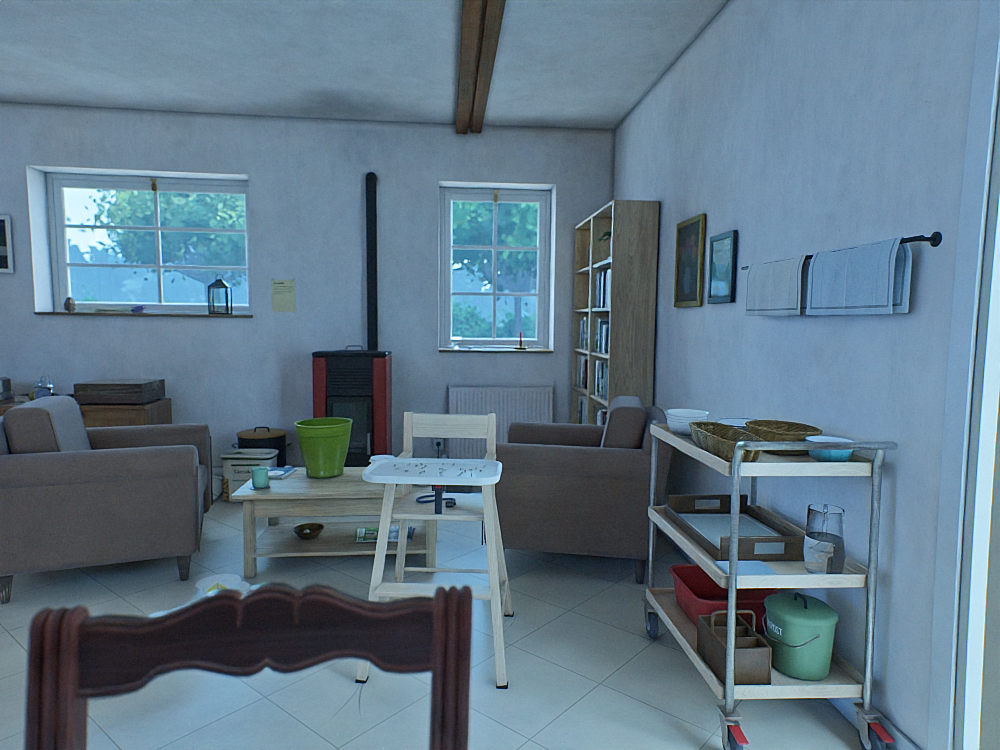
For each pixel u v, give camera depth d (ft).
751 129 9.221
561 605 9.530
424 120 15.989
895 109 6.330
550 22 10.720
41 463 9.436
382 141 16.176
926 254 5.899
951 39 5.679
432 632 2.440
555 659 8.035
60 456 9.575
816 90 7.647
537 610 9.358
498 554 8.879
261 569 10.804
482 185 16.804
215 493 14.863
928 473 5.863
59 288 16.597
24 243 15.738
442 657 2.405
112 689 2.301
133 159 15.765
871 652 6.337
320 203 16.183
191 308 16.866
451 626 2.418
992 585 5.442
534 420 16.628
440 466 7.650
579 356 16.762
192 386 16.315
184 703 7.125
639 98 14.295
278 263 16.226
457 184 16.715
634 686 7.482
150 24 11.111
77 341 16.015
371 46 11.739
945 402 5.618
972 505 5.398
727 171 9.976
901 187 6.225
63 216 16.458
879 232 6.518
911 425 6.067
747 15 9.412
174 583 10.252
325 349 16.494
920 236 5.674
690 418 7.819
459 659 2.423
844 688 6.430
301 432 11.078
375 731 6.638
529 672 7.737
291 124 15.975
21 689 7.436
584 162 16.612
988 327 5.252
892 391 6.315
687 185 11.604
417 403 16.796
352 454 14.768
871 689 6.371
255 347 16.354
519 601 9.646
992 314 5.244
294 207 16.143
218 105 15.180
